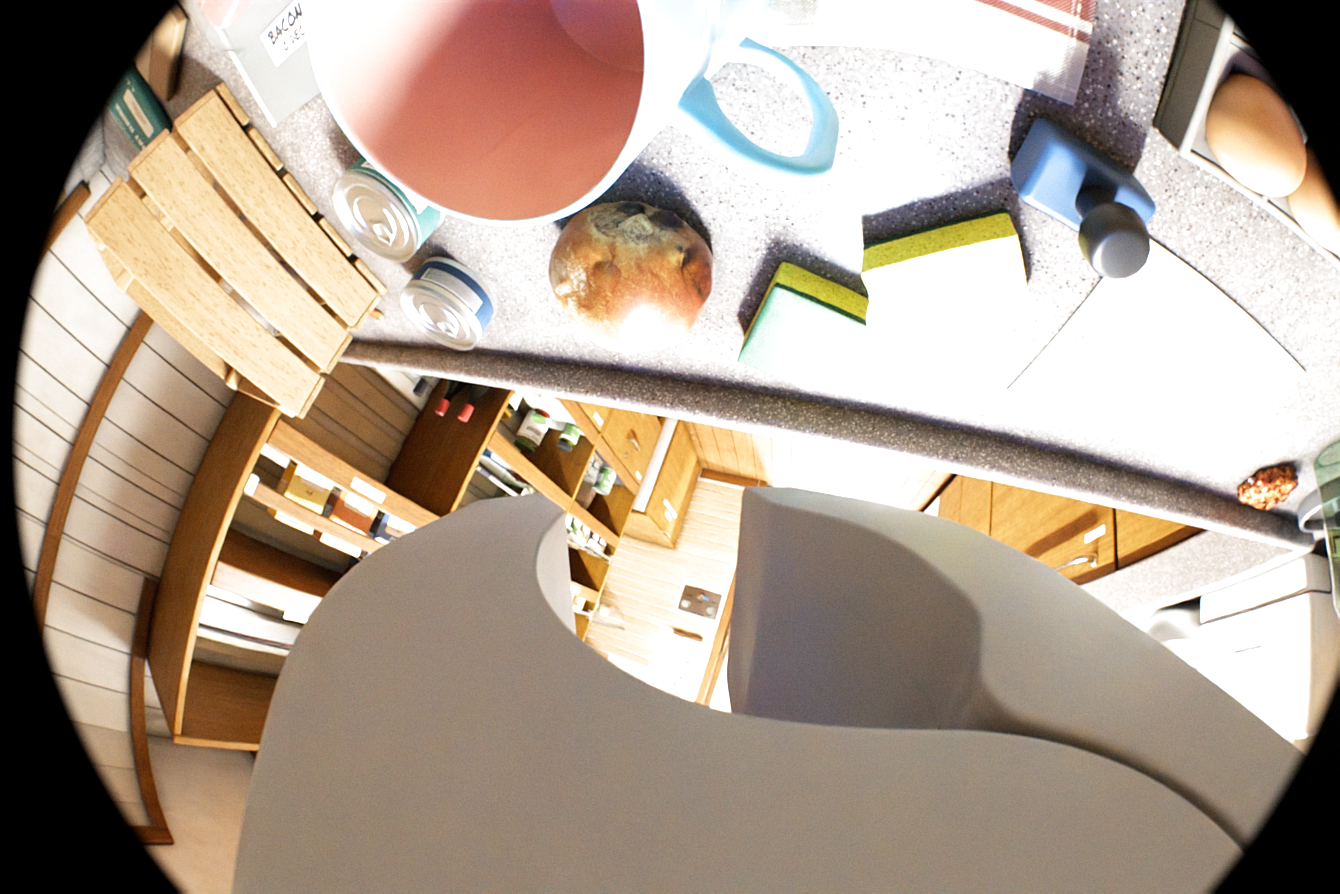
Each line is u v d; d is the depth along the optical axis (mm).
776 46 124
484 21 91
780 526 73
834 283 231
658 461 2386
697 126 80
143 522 413
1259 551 229
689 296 227
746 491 97
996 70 96
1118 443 240
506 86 109
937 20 89
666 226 211
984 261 158
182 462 522
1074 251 147
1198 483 222
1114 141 92
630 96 128
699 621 2619
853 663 57
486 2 86
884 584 51
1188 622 401
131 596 355
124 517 362
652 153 189
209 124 130
